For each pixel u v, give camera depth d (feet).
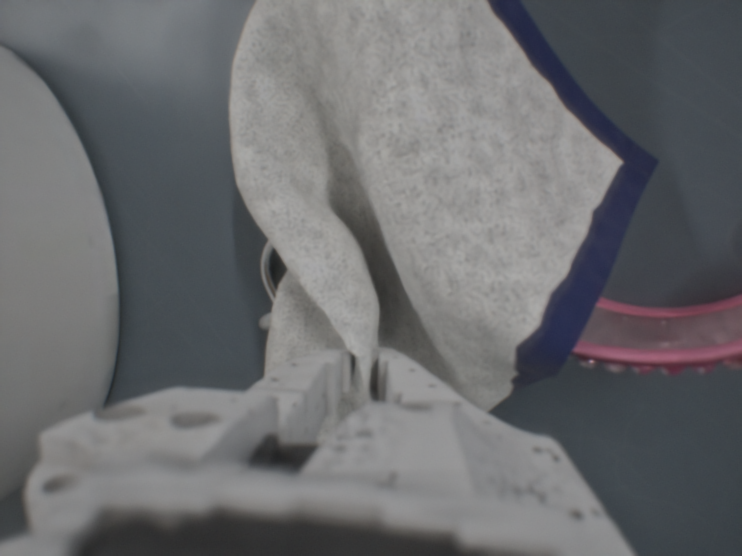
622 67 0.426
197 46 0.634
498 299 0.331
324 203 0.504
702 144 0.409
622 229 0.378
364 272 0.439
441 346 0.433
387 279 0.510
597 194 0.386
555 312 0.323
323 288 0.409
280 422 0.276
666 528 0.464
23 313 0.613
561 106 0.398
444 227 0.347
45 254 0.641
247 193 0.438
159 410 0.198
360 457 0.168
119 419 0.204
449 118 0.355
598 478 0.486
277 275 0.630
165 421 0.187
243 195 0.444
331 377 0.386
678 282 0.431
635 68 0.422
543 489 0.193
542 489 0.193
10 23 0.803
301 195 0.451
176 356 0.738
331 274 0.415
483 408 0.471
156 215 0.714
